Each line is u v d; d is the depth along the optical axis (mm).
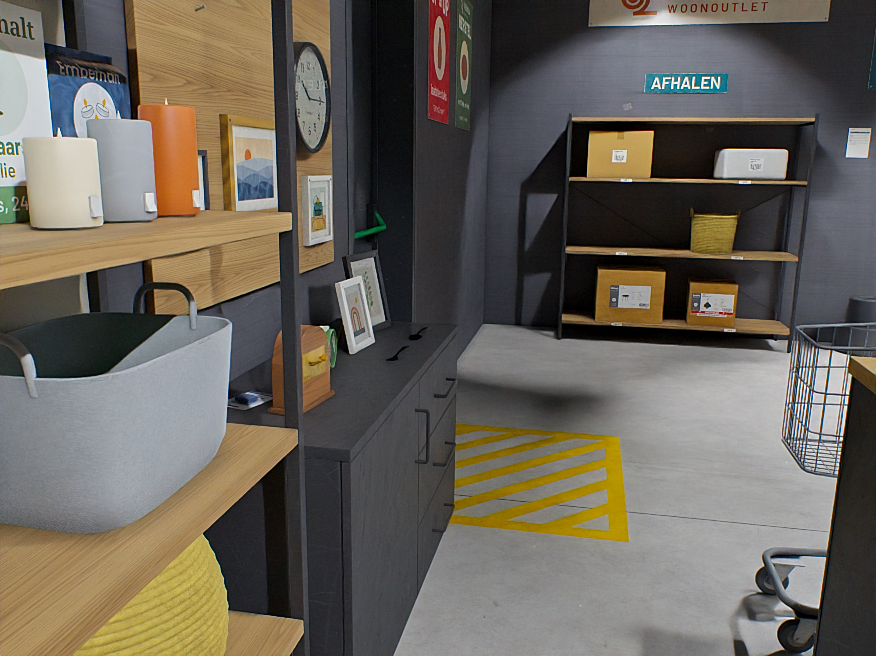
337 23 2438
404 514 1855
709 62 5604
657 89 5709
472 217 5468
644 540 2701
